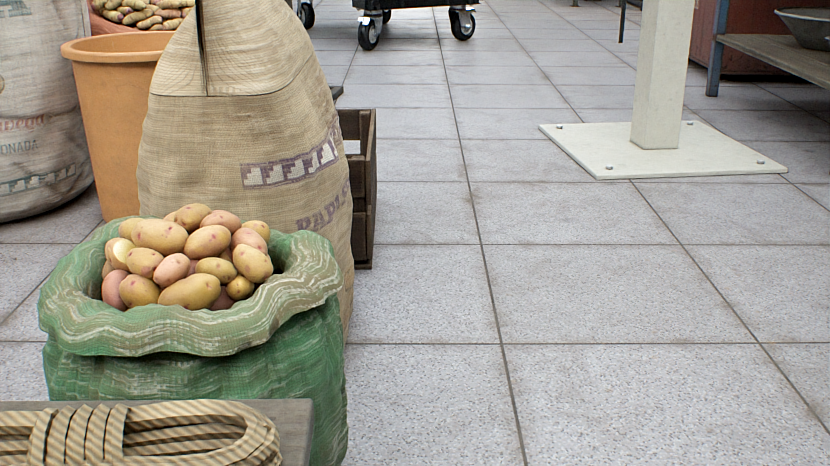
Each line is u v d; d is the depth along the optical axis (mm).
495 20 4936
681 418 1067
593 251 1592
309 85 1093
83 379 718
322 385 787
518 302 1385
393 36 4287
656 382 1149
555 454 997
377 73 3312
